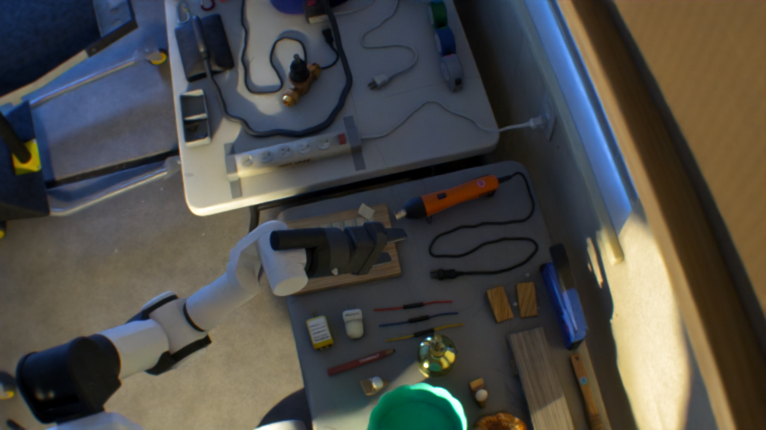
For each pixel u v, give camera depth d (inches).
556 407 66.02
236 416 96.73
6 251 106.30
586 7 15.75
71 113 115.38
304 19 84.61
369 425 63.13
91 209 108.68
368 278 71.84
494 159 100.32
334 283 71.69
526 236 73.91
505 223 74.23
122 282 104.15
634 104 14.78
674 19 12.88
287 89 79.19
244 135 78.88
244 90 81.06
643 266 58.20
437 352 66.63
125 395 97.85
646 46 14.26
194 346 58.72
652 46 14.02
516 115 85.11
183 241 106.41
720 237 13.29
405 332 70.47
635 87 14.94
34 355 50.50
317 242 57.14
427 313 71.13
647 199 14.36
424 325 70.69
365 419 67.39
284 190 76.38
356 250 60.01
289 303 71.83
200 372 99.06
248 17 84.97
